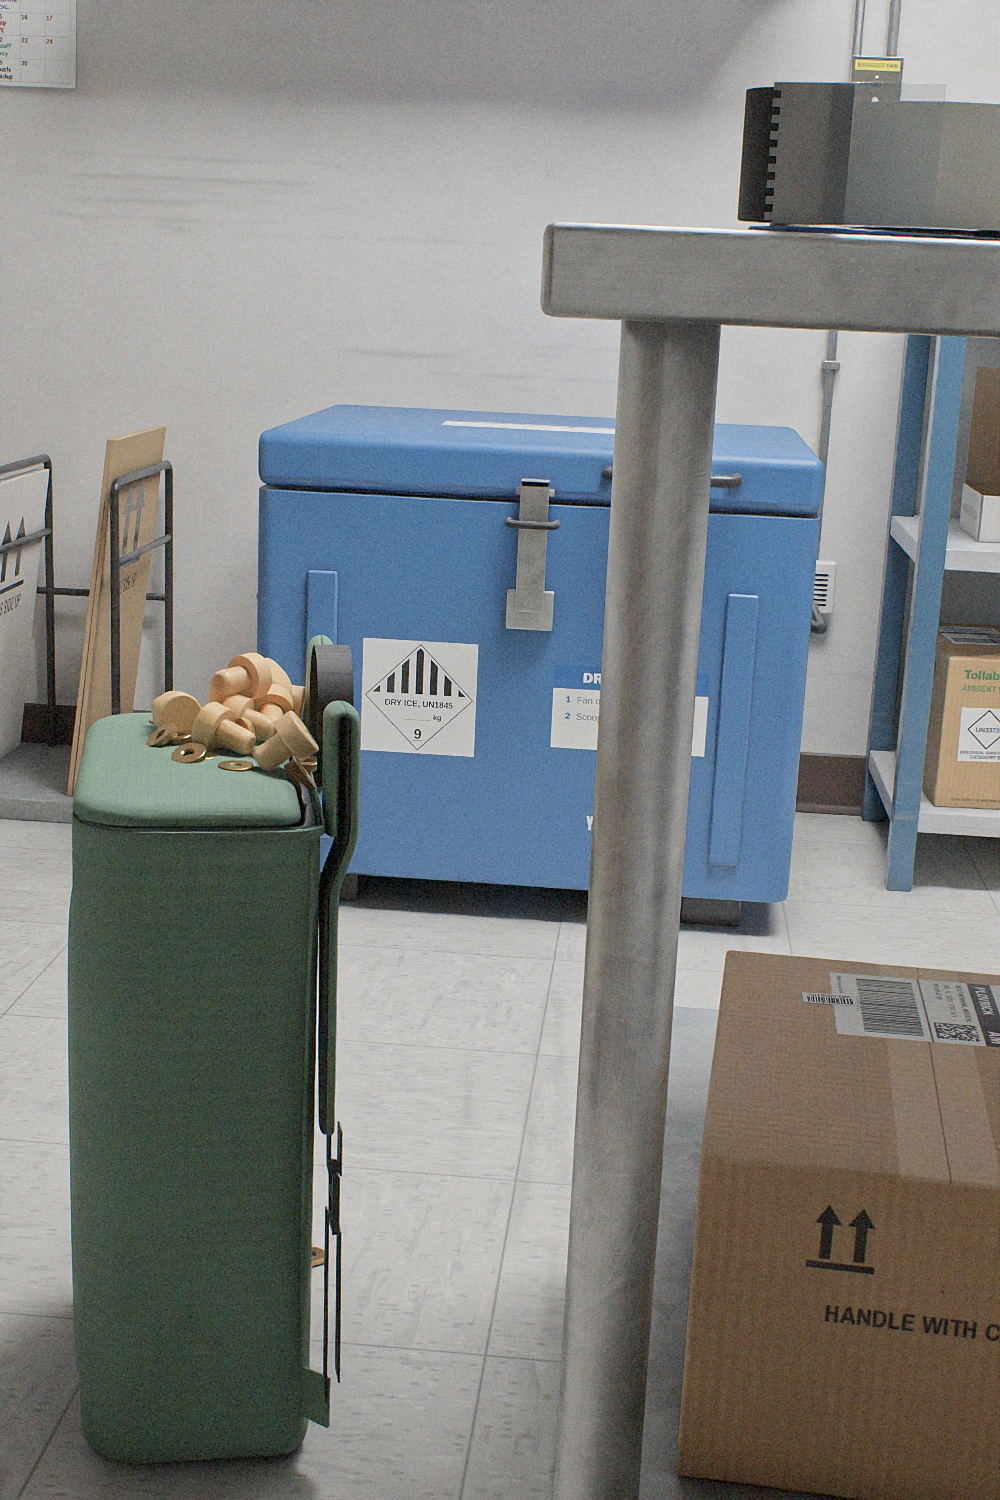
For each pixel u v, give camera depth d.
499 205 2.938
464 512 2.399
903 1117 0.967
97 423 3.075
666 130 2.890
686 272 0.701
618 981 0.804
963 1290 0.911
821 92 0.713
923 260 0.692
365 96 2.915
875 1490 0.944
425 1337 1.532
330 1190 1.318
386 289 2.984
